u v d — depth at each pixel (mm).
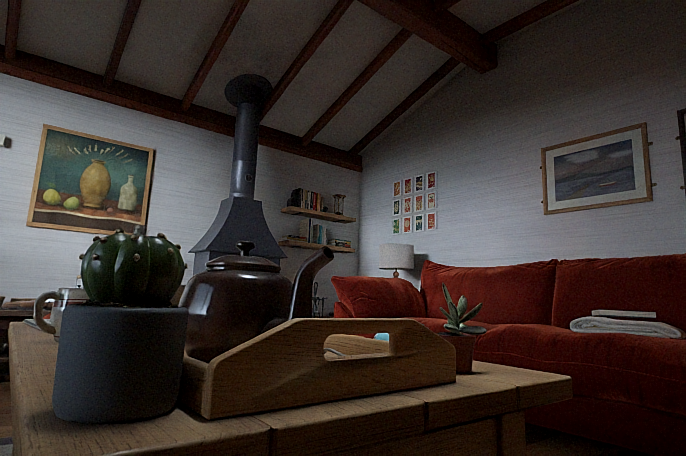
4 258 2804
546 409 1637
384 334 680
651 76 2664
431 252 3866
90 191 3136
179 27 3016
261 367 337
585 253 2827
